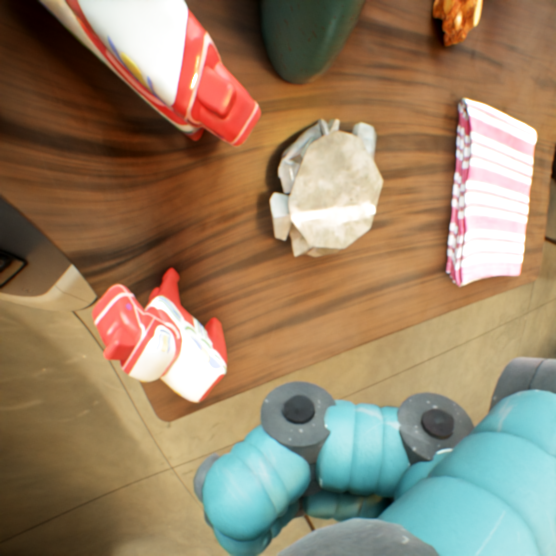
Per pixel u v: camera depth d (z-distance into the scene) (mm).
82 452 886
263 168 223
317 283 310
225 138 120
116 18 86
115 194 167
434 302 409
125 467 1013
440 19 206
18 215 434
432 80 238
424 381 1773
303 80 180
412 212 321
